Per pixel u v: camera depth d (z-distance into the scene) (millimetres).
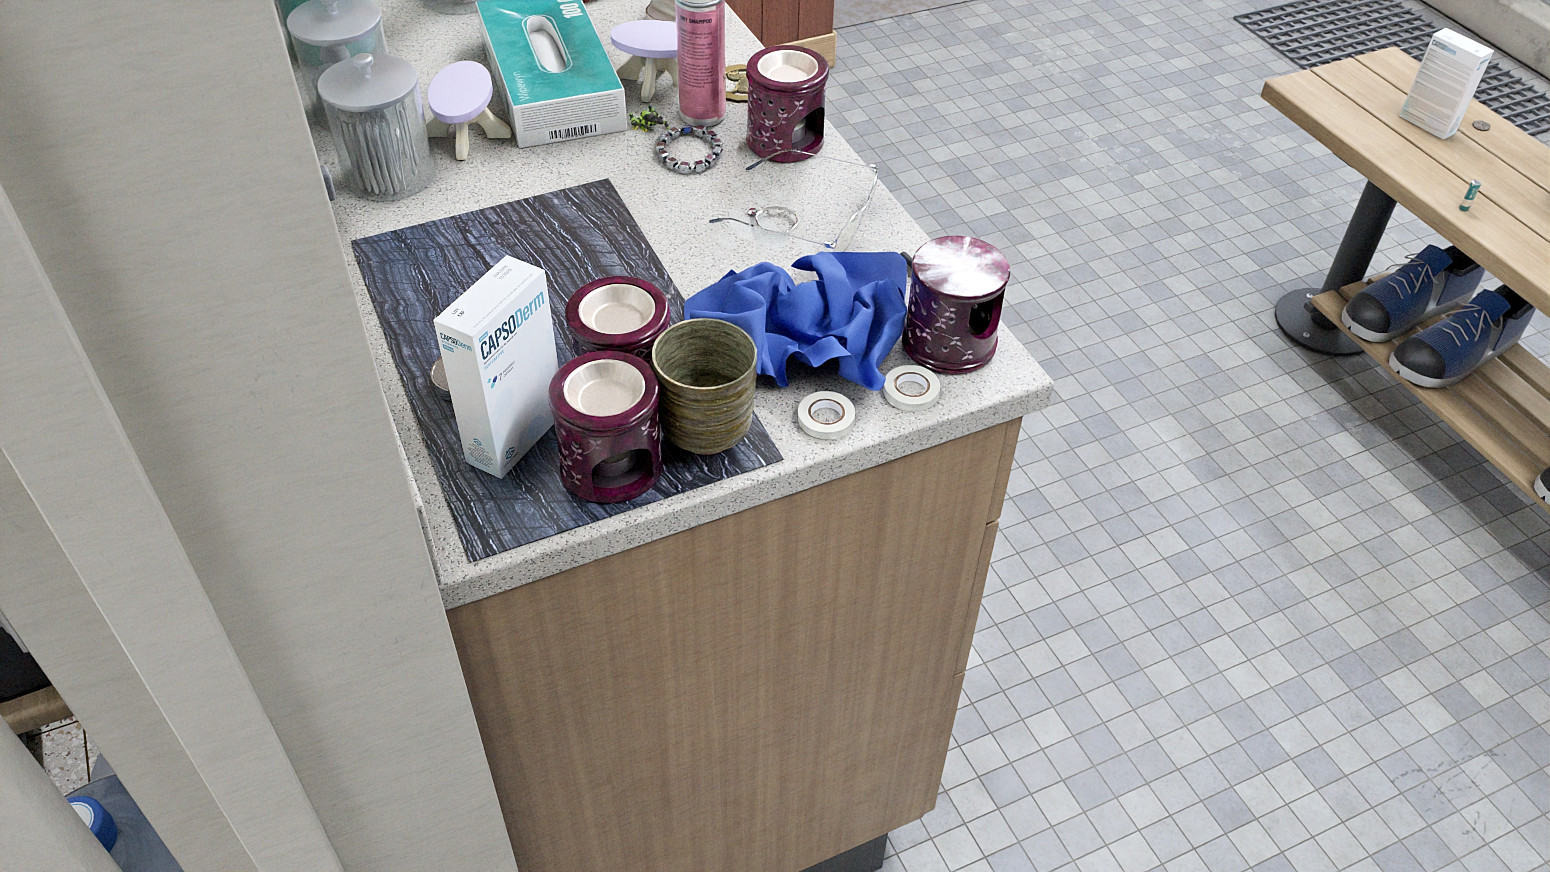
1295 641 1956
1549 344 2437
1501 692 1900
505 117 1365
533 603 1005
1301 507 2143
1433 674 1919
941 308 1056
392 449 741
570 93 1308
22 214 558
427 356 1104
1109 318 2466
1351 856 1718
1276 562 2061
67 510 654
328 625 818
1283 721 1859
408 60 1440
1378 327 2191
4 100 524
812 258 1122
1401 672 1921
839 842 1577
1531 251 1904
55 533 661
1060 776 1791
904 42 3167
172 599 726
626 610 1063
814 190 1285
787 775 1393
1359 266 2333
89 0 512
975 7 3295
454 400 967
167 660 756
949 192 2739
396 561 805
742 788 1369
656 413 969
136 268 598
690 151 1328
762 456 1031
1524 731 1855
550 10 1424
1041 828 1737
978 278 1057
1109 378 2350
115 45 528
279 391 679
